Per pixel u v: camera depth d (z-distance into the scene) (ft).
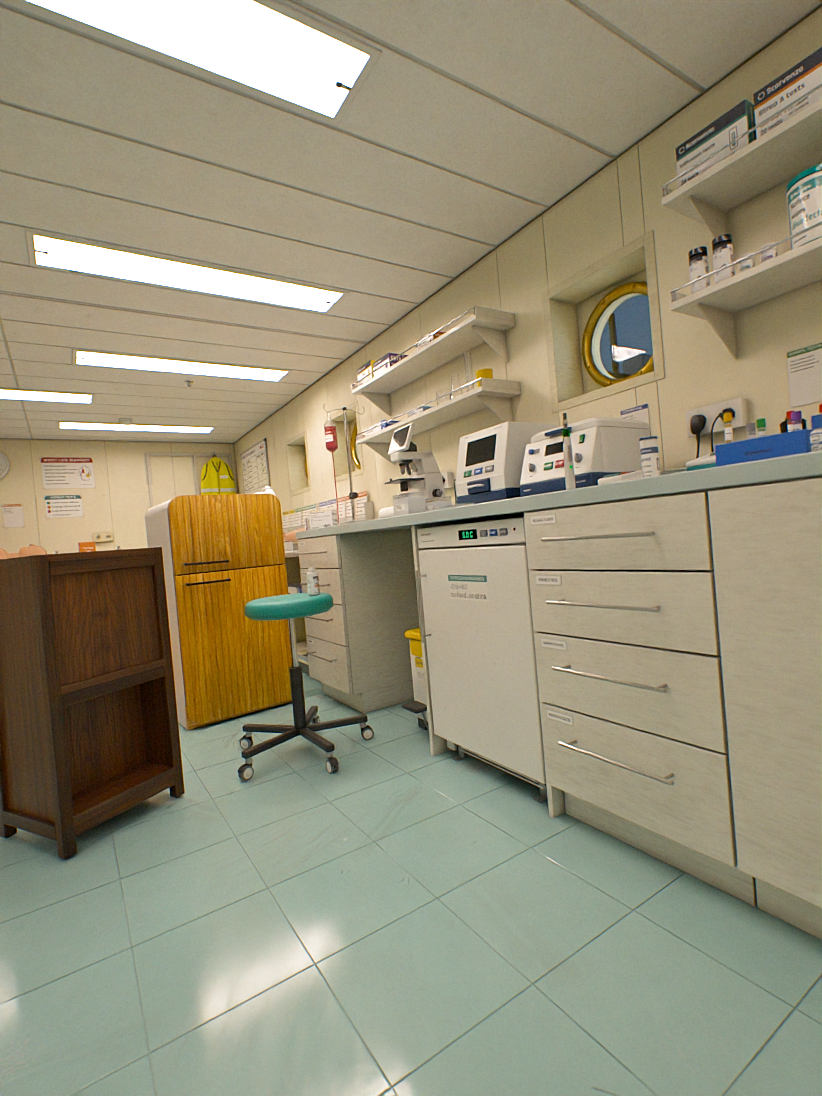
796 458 3.000
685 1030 2.783
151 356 10.614
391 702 8.628
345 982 3.275
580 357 7.206
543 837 4.615
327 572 8.574
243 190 5.973
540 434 5.480
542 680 4.793
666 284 5.618
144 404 13.845
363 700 8.359
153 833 5.257
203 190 5.916
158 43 4.173
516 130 5.429
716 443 5.322
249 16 4.024
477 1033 2.867
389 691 8.615
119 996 3.317
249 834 5.082
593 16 4.295
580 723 4.466
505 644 5.273
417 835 4.816
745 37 4.589
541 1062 2.682
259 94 4.715
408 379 9.533
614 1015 2.902
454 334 7.568
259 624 8.873
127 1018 3.153
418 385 9.549
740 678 3.357
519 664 5.129
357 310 9.331
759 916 3.513
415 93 4.868
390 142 5.443
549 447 5.319
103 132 5.017
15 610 5.145
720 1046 2.684
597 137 5.631
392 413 10.356
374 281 8.336
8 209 5.949
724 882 3.762
